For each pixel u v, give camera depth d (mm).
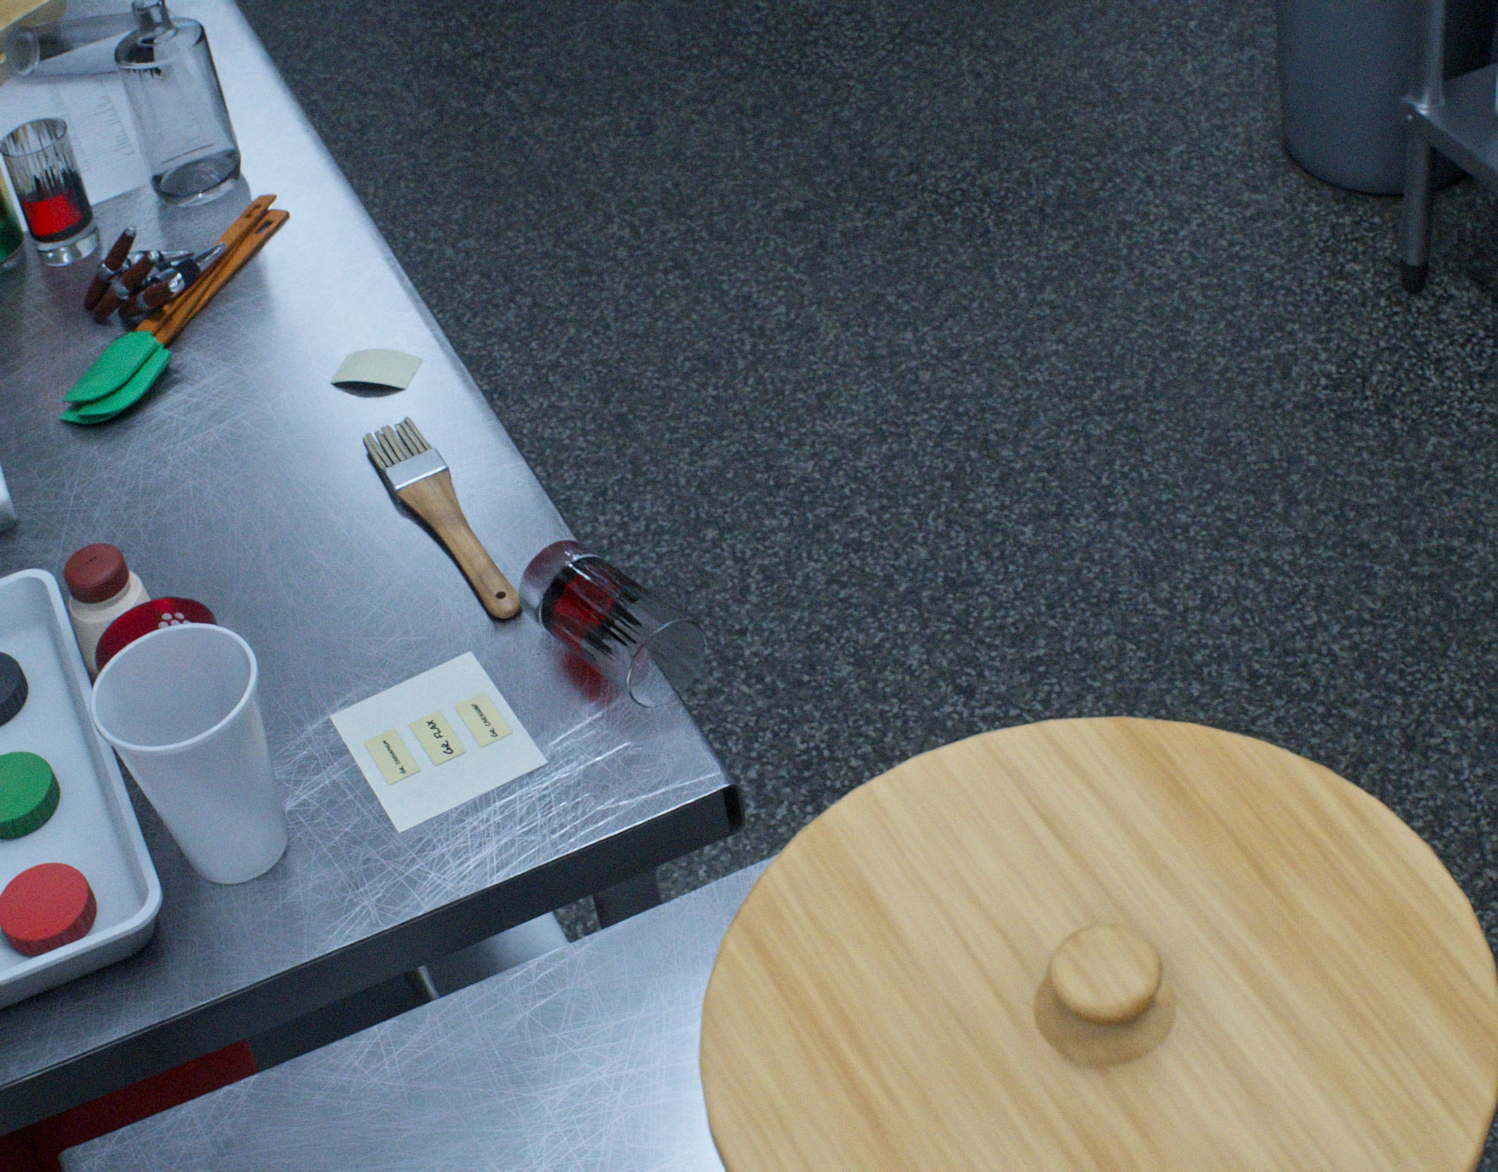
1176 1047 603
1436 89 2735
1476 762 2356
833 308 3066
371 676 1364
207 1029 1205
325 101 3650
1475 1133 571
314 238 1725
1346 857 645
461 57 3699
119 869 1265
